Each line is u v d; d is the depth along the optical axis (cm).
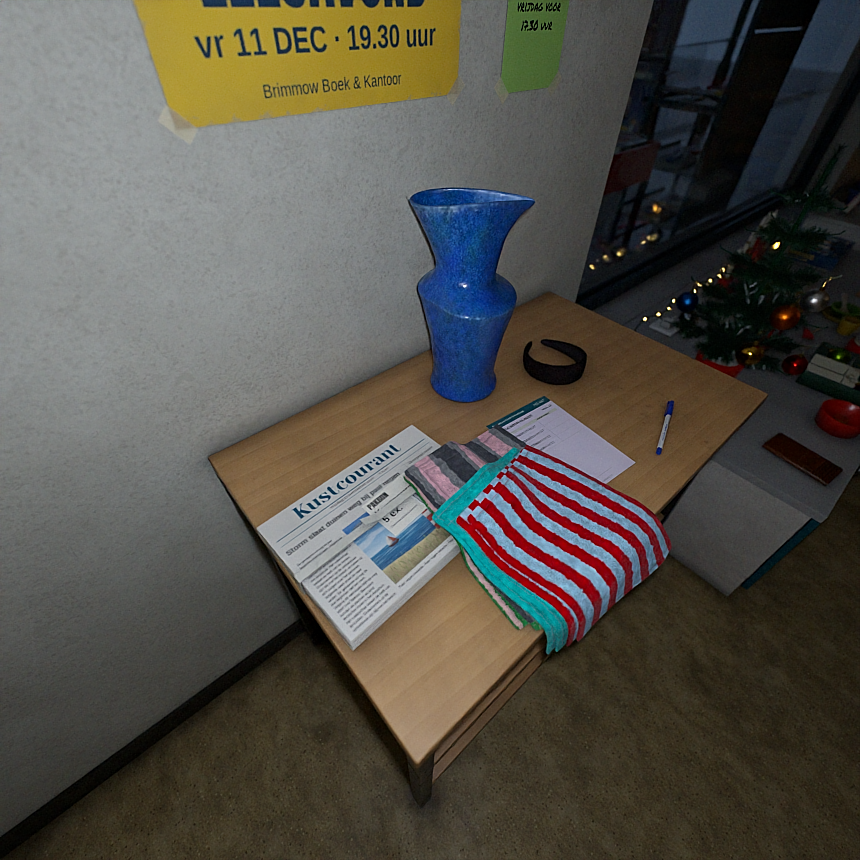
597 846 96.6
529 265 105.4
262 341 69.5
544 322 105.4
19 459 55.9
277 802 101.0
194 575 87.4
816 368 141.4
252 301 64.9
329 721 112.2
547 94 80.7
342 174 63.6
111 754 100.7
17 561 62.7
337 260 70.6
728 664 123.3
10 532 60.0
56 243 47.1
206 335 63.1
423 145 69.6
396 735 46.8
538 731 111.4
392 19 56.8
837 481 112.3
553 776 105.1
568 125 88.6
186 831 97.3
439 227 64.0
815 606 135.5
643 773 105.8
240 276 61.8
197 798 101.2
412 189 72.6
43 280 48.1
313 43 52.6
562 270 116.2
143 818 98.7
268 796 101.7
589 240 117.0
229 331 65.1
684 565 144.5
